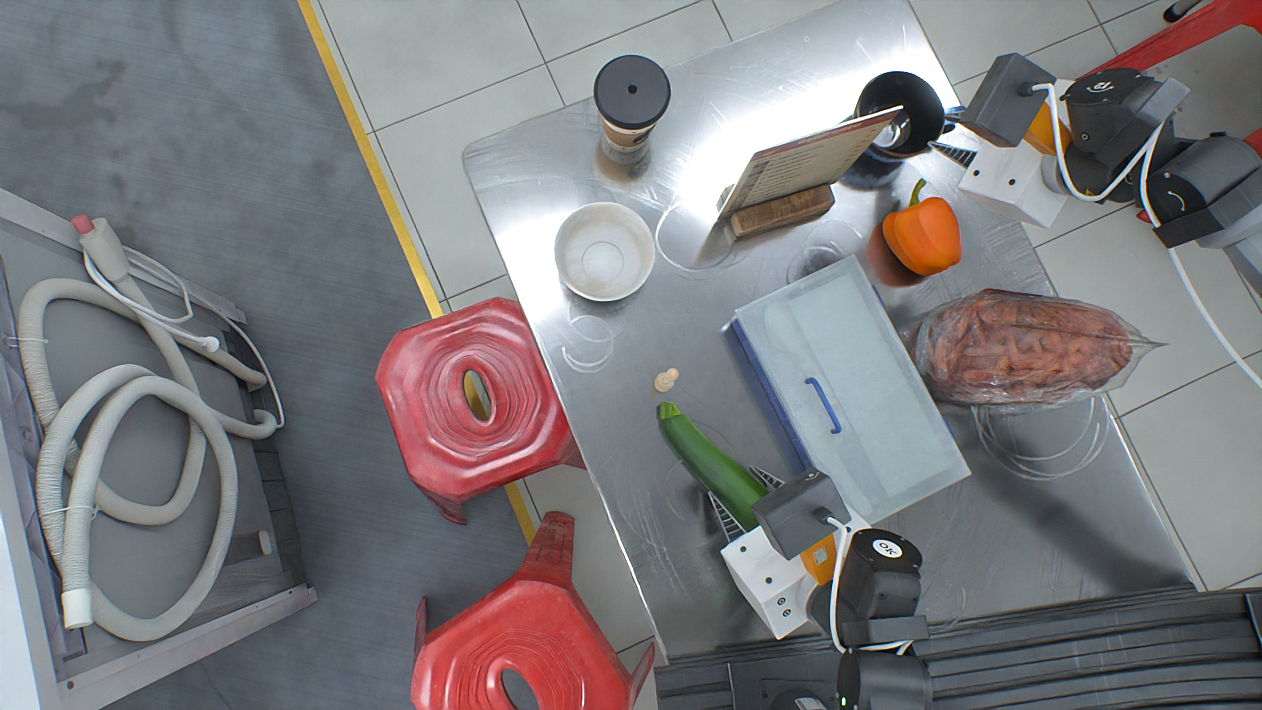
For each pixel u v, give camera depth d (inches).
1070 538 37.27
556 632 47.54
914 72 40.16
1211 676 35.02
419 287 68.06
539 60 71.08
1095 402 38.15
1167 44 61.95
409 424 48.95
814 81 39.96
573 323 38.03
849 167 39.40
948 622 36.62
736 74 39.90
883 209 39.16
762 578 30.03
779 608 29.74
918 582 25.79
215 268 67.84
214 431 47.37
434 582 64.87
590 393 37.60
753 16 72.11
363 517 65.42
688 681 34.45
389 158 69.51
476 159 39.00
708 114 39.59
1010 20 72.73
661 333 38.08
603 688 47.19
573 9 71.77
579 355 37.83
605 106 34.88
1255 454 67.95
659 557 36.69
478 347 49.78
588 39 71.42
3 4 70.51
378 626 64.32
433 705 46.81
